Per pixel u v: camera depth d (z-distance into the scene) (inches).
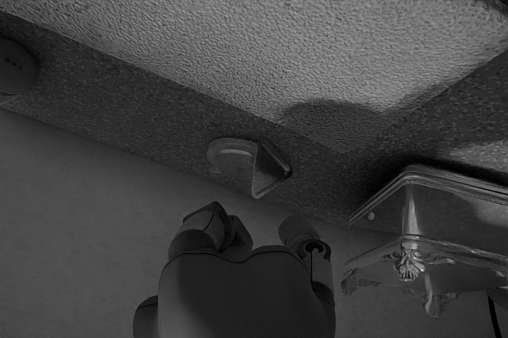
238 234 9.08
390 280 12.93
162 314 5.98
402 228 9.49
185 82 9.48
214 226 7.67
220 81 8.96
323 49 7.27
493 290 15.62
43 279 12.96
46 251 13.32
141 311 6.91
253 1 6.59
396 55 6.90
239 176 13.92
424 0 5.74
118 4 7.40
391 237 10.00
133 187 15.40
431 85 7.37
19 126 14.59
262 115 10.02
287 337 5.77
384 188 11.40
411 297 18.58
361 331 16.83
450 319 18.98
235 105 9.99
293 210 17.45
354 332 16.68
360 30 6.59
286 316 5.95
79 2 7.58
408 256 8.96
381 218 11.09
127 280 13.97
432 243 9.10
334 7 6.26
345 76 7.78
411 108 8.16
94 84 11.13
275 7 6.60
